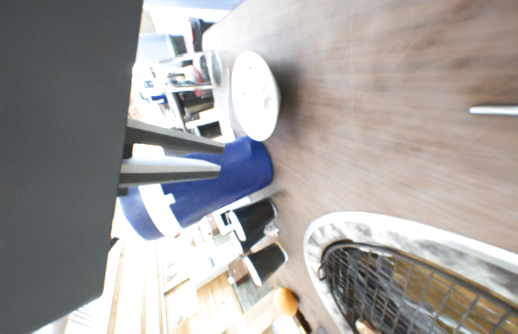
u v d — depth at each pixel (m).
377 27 0.115
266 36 0.210
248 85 0.261
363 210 0.180
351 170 0.175
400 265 0.280
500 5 0.076
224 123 0.489
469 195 0.106
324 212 0.239
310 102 0.189
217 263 4.520
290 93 0.211
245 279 4.322
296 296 0.502
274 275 3.495
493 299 0.115
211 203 0.273
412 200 0.136
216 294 4.212
